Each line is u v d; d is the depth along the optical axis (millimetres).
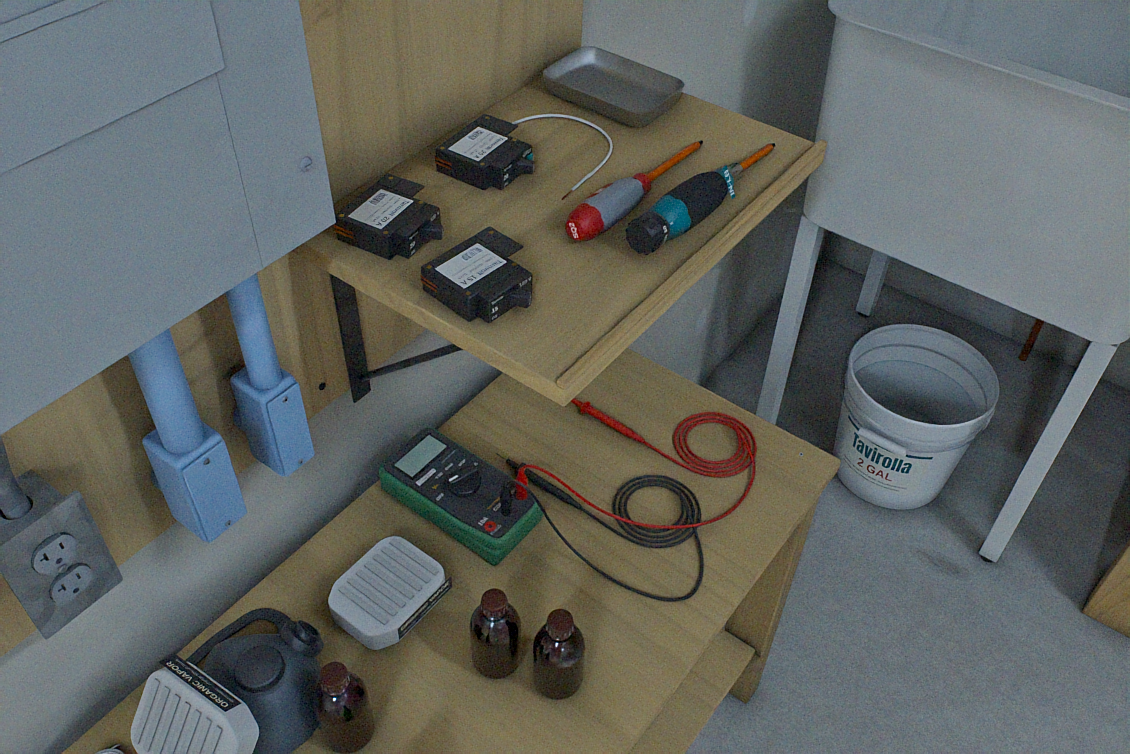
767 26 1517
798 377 2059
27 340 584
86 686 938
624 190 868
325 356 978
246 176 663
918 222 1435
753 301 2071
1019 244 1358
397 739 926
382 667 977
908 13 1566
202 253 662
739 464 1166
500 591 914
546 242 857
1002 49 1728
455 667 979
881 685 1576
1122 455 1928
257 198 679
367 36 833
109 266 607
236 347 872
